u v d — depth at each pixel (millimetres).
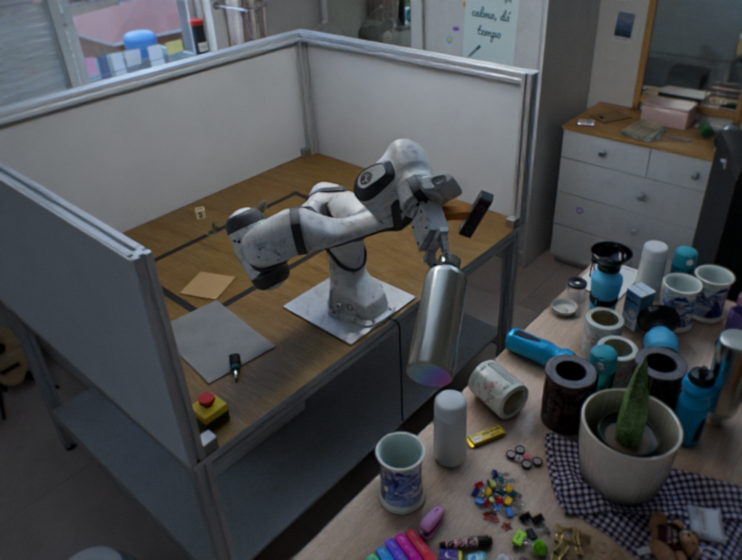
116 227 2482
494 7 3085
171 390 1387
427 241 1304
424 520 1361
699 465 1503
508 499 1435
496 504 1425
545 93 3125
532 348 1796
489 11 3111
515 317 3225
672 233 3087
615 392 1485
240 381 1760
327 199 1839
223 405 1609
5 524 2305
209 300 2094
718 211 2402
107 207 2427
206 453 1537
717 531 1339
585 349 1833
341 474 2151
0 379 2789
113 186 2418
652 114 3165
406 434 1428
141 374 1455
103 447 2290
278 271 1599
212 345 1890
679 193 2982
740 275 2389
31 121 2123
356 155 2950
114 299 1362
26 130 2121
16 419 2748
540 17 2958
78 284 1489
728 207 2275
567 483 1454
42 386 2400
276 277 1601
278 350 1866
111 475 2212
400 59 2488
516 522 1393
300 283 2160
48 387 2431
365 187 1391
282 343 1893
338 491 2373
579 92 3431
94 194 2371
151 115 2443
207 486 1604
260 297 2098
